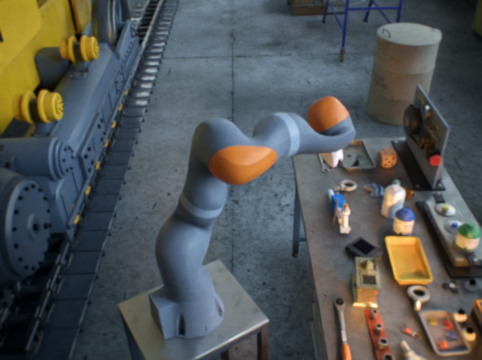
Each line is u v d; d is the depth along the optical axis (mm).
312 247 2129
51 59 3889
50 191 2764
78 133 3270
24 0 2326
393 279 1975
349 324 1803
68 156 2799
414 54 4261
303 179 2530
